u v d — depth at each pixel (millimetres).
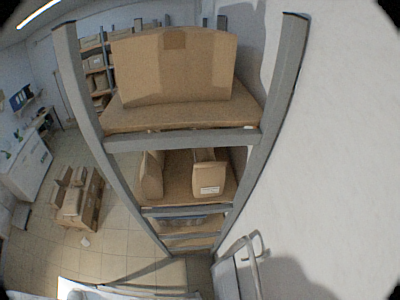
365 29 74
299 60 231
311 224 250
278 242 369
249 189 538
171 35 290
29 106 1966
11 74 1180
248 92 495
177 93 405
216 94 424
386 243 75
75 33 169
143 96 393
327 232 202
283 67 245
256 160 428
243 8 416
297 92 280
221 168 569
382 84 86
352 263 124
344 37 119
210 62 354
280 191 379
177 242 1203
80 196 1515
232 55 345
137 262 1443
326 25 142
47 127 2475
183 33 291
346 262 138
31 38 1243
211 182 582
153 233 795
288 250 317
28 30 890
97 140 322
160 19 1900
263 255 433
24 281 727
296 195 310
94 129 303
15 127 1611
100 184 1983
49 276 1002
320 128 230
